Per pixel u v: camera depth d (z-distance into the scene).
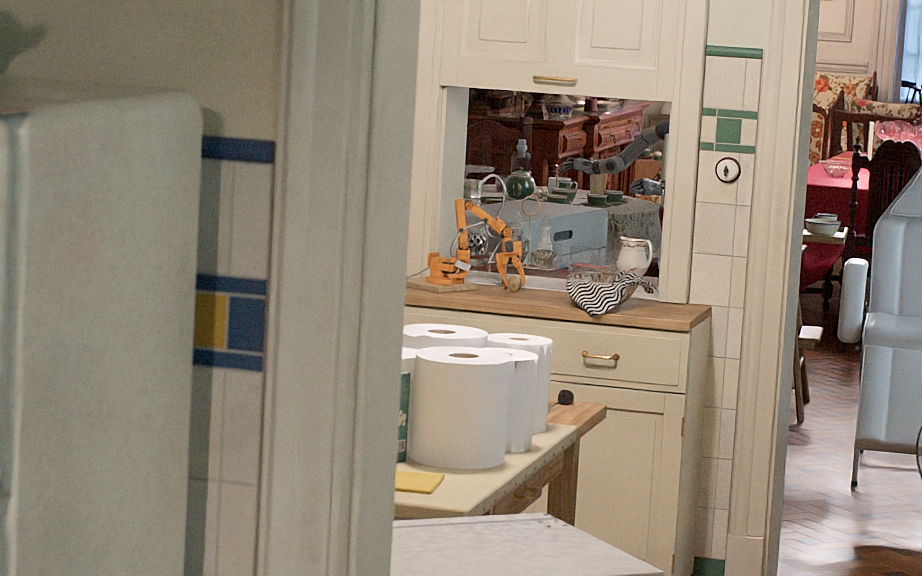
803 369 10.891
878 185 12.285
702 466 7.407
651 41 7.278
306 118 3.209
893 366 9.102
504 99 12.821
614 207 11.354
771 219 7.253
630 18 7.281
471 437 5.234
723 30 7.243
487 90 12.644
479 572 4.295
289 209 3.225
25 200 2.695
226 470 3.316
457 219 7.333
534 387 5.457
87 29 3.302
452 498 4.964
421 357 5.253
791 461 9.662
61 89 3.033
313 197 3.226
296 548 3.290
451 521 4.657
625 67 7.301
